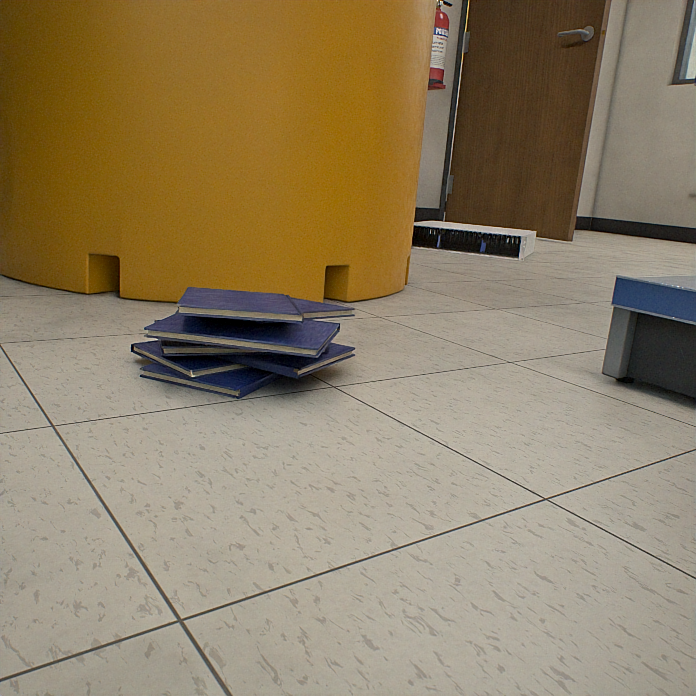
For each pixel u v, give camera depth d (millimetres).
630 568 438
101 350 834
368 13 1155
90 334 905
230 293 816
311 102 1130
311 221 1188
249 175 1119
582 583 416
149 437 583
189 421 627
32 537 417
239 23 1053
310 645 342
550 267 2211
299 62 1102
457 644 351
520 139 3545
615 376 861
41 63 1096
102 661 319
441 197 4009
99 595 367
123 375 745
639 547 465
